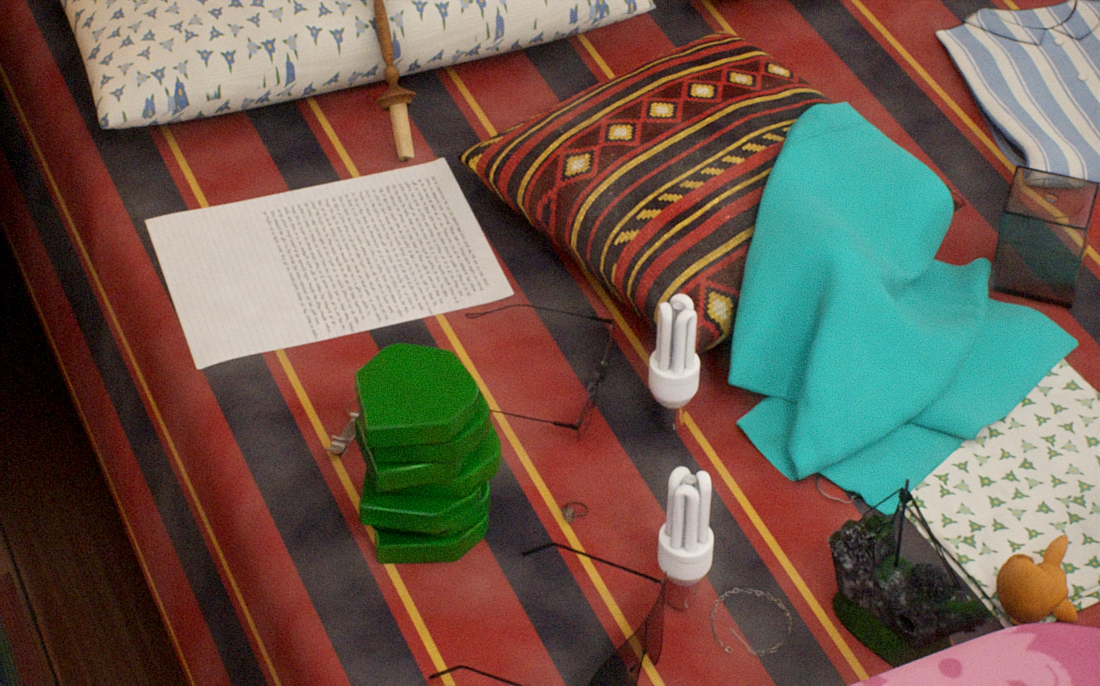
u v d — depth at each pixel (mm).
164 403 2150
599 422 2060
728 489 2002
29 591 2611
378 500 1893
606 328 2153
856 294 2034
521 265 2218
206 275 2194
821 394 2011
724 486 2004
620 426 2057
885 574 1844
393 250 2230
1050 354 2125
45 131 2433
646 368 2114
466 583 1915
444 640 1868
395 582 1913
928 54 2490
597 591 1911
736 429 2057
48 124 2422
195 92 2292
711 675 1848
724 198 2131
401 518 1890
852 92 2437
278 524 1963
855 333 2031
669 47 2492
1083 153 2327
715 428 2057
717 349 2135
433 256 2224
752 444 2043
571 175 2171
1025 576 1852
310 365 2107
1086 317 2178
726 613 1897
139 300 2200
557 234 2176
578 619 1888
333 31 2336
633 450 2035
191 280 2188
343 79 2356
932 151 2364
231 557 2017
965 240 2259
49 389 2855
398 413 1840
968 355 2091
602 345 2136
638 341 2141
